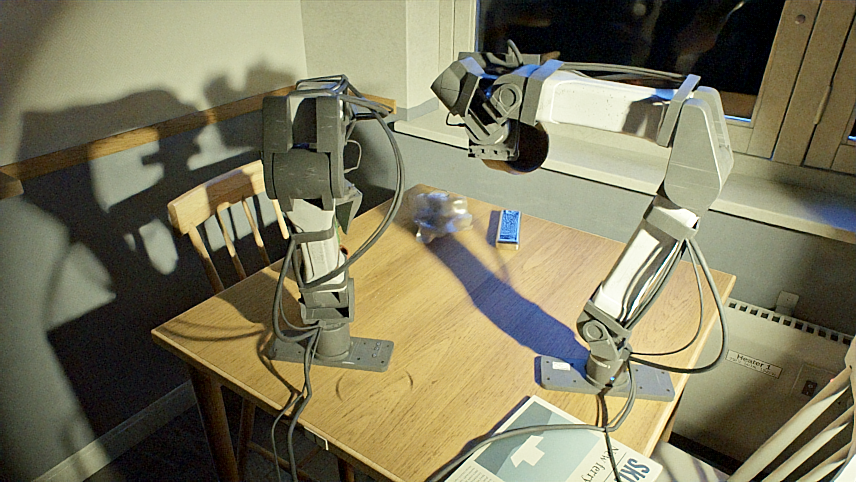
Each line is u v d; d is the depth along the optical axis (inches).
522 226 55.08
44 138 52.42
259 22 66.95
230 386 37.60
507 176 64.01
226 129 67.57
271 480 65.72
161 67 59.17
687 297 45.37
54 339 58.56
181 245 67.28
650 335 41.33
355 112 38.83
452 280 47.09
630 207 57.38
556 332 41.50
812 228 47.96
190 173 65.45
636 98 28.14
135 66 57.04
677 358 39.26
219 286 53.02
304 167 28.17
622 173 55.96
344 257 36.62
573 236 53.52
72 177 55.34
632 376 34.22
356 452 32.36
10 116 49.82
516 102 30.67
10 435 57.89
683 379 37.64
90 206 57.51
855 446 27.75
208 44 62.61
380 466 31.58
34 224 53.86
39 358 57.91
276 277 47.22
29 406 58.55
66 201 55.54
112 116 56.67
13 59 48.80
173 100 61.25
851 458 26.97
